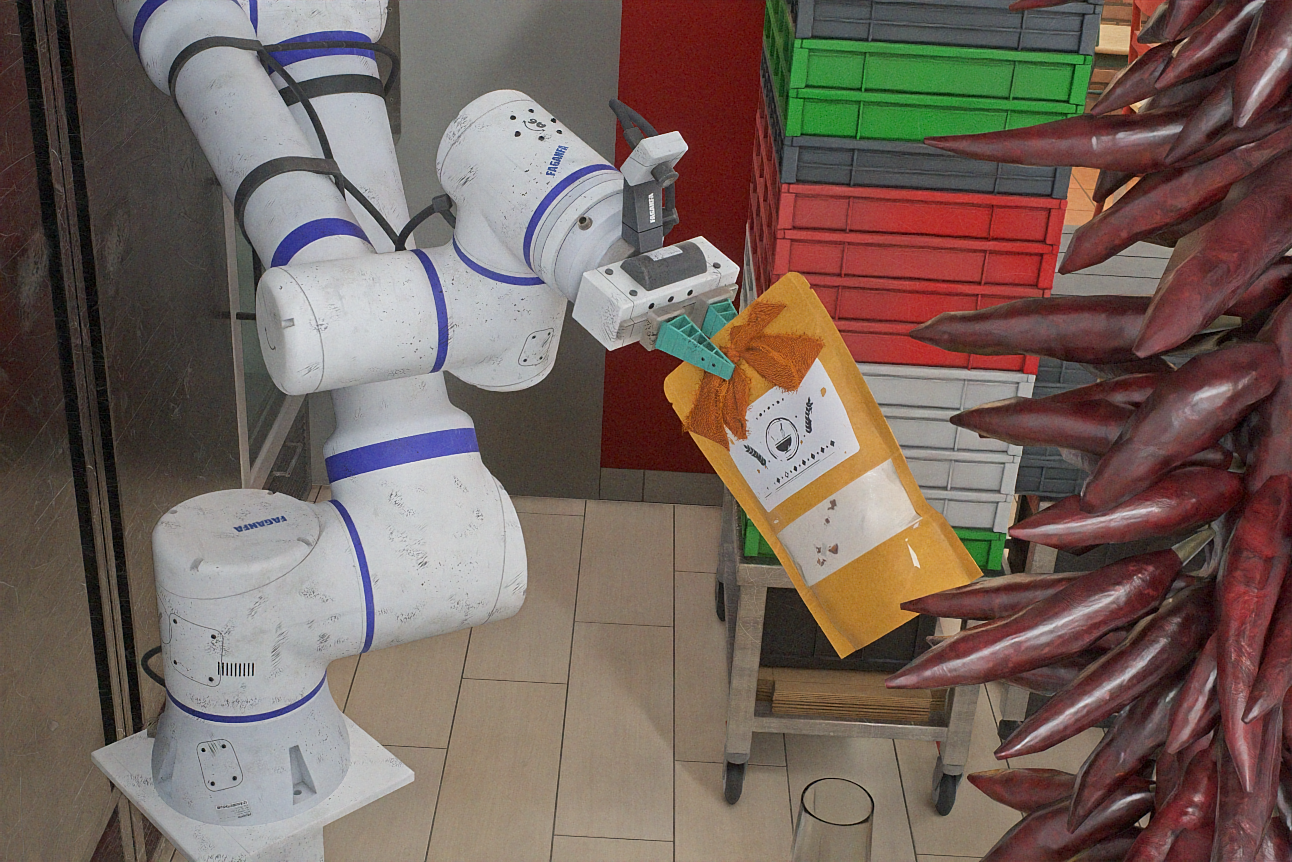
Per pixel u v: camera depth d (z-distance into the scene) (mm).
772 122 2459
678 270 1166
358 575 1572
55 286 1911
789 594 2660
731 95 3271
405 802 2740
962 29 2162
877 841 2717
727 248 3419
